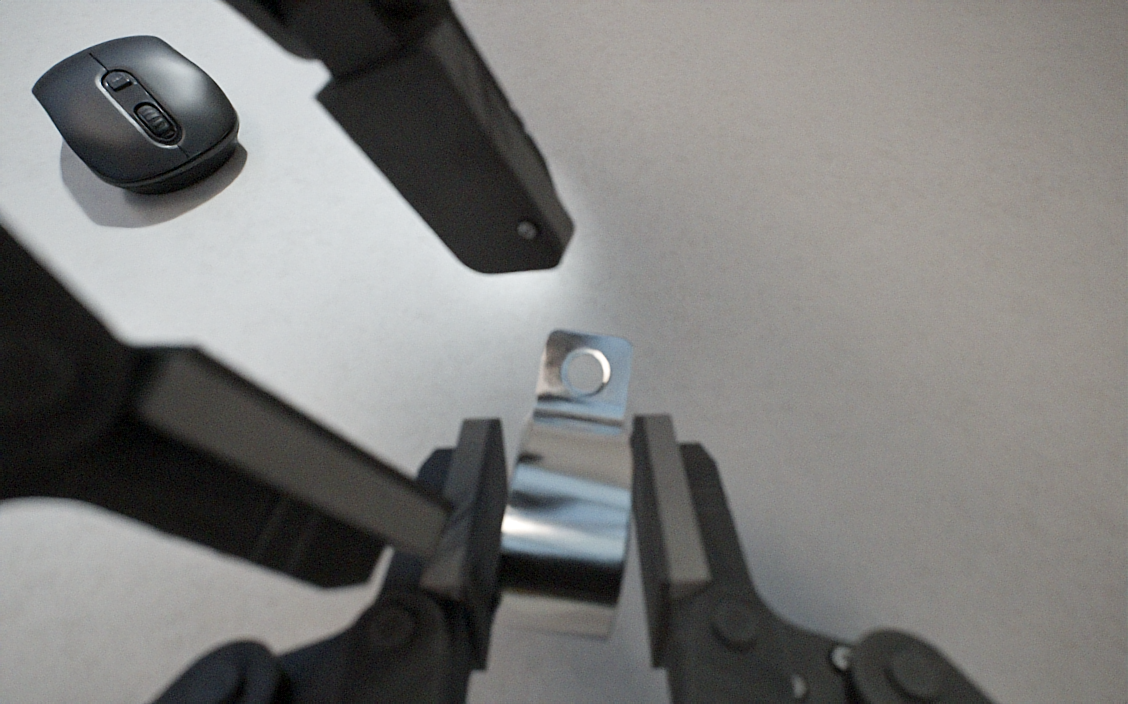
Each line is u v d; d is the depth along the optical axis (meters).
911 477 0.197
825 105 0.298
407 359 0.219
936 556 0.183
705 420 0.207
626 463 0.095
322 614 0.174
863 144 0.283
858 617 0.174
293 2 0.066
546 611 0.090
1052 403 0.211
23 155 0.275
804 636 0.071
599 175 0.271
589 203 0.261
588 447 0.097
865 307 0.233
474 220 0.086
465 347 0.222
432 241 0.249
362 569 0.061
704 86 0.306
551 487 0.091
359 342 0.223
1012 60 0.319
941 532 0.187
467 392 0.212
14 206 0.258
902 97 0.302
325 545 0.058
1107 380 0.216
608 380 0.125
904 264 0.244
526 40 0.326
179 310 0.230
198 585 0.178
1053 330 0.228
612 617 0.089
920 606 0.176
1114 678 0.166
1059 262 0.245
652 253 0.247
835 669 0.068
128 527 0.186
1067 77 0.312
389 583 0.079
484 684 0.164
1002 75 0.312
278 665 0.065
